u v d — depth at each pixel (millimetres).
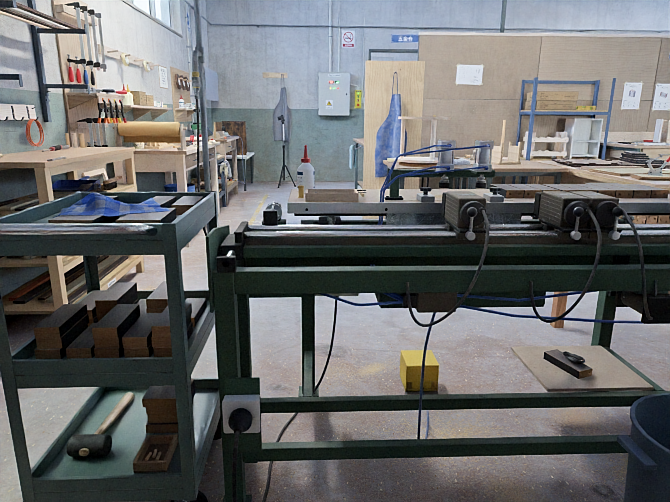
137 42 4752
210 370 2182
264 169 8539
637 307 1301
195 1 1636
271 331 2583
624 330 2630
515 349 1922
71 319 1292
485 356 2329
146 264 3738
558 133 5887
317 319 2741
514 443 1387
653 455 1050
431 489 1493
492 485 1511
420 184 6107
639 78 5909
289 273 1226
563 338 2528
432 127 3575
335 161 8560
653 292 1284
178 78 5979
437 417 1851
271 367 2212
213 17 7904
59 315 1298
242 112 8287
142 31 4895
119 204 1278
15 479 1524
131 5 4567
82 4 3574
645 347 2436
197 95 1633
